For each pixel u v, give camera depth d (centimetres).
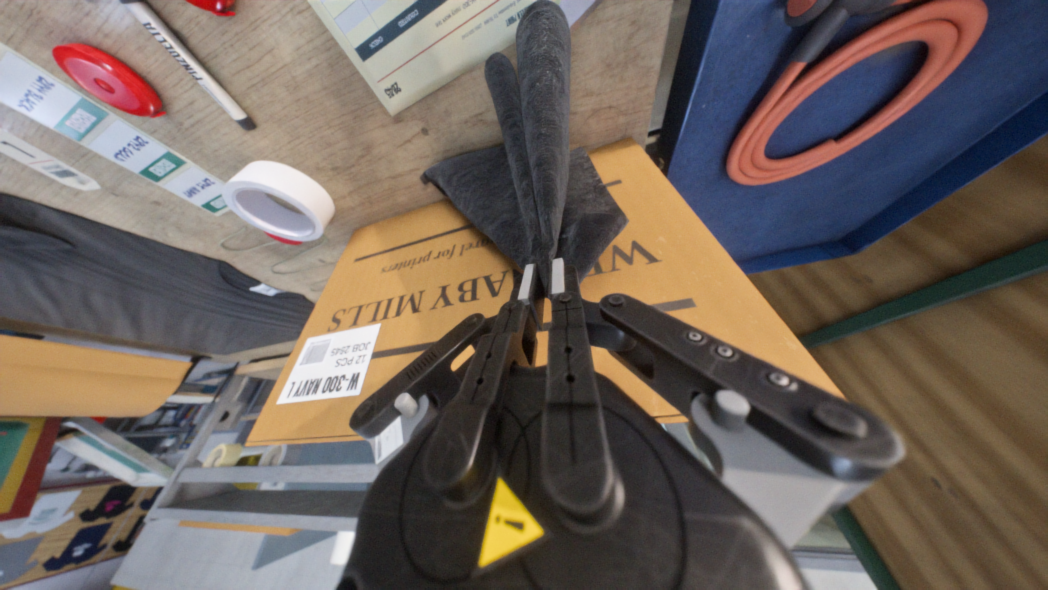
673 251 17.8
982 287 34.9
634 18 19.5
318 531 218.1
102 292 48.5
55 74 20.6
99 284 46.1
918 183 37.1
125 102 21.3
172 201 31.8
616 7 19.0
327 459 238.3
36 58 19.7
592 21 19.5
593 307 8.7
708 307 14.9
